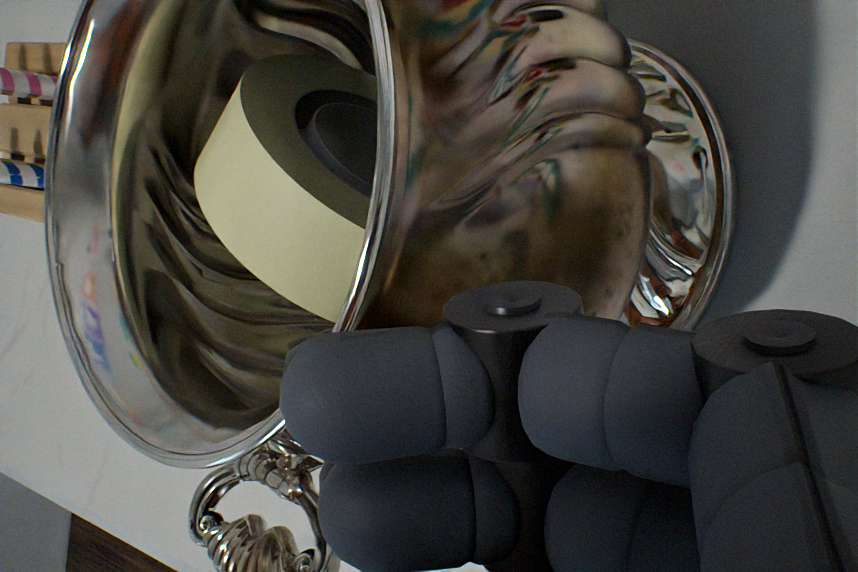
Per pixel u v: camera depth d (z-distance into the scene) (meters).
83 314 0.237
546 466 0.116
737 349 0.098
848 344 0.097
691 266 0.249
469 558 0.119
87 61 0.241
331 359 0.108
